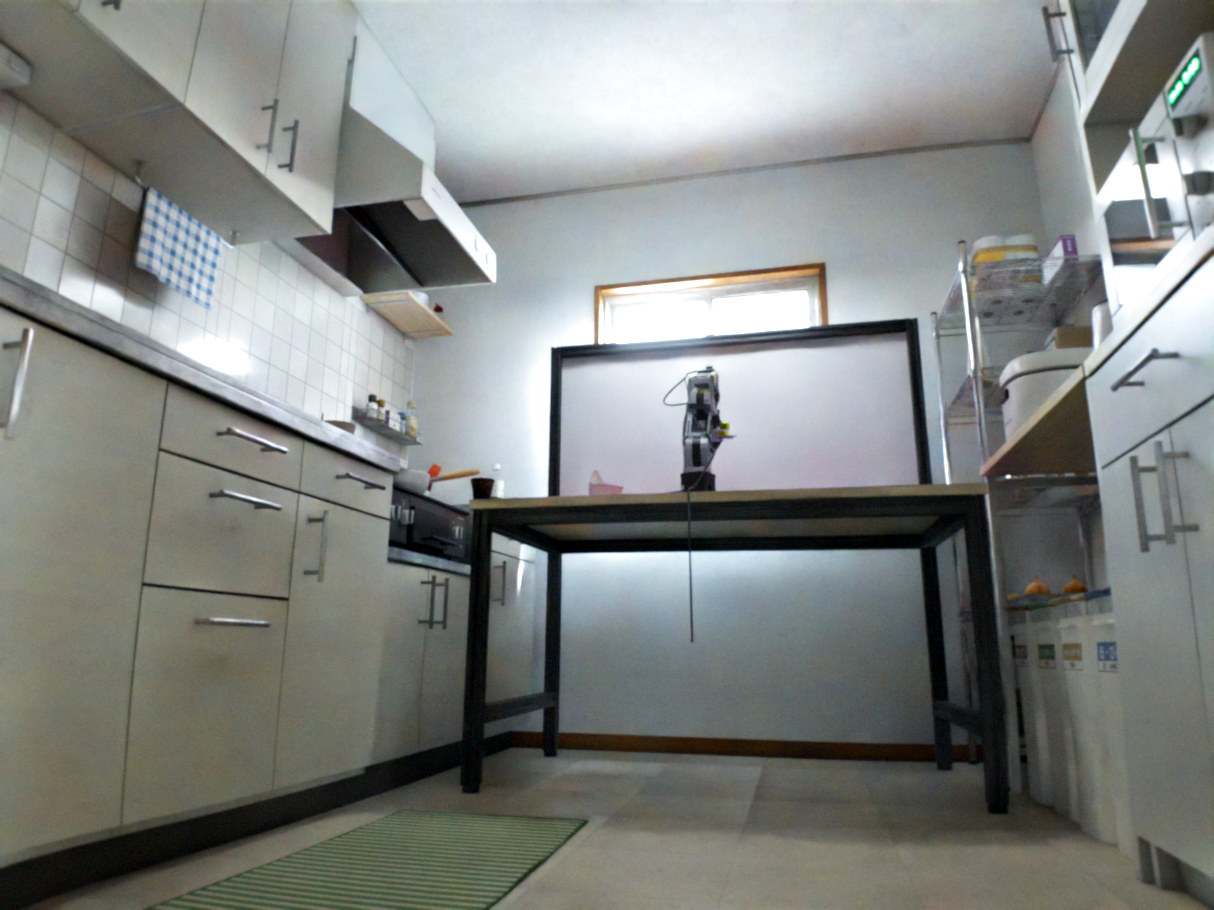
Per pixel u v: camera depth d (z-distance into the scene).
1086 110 1.562
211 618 1.432
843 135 3.339
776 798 2.194
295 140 2.189
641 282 3.558
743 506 2.239
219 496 1.499
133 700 1.298
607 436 3.258
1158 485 1.217
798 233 3.449
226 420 1.561
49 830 1.118
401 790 2.272
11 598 1.089
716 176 3.596
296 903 1.221
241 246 2.579
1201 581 1.083
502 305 3.703
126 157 2.025
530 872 1.443
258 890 1.279
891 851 1.602
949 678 2.933
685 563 3.244
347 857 1.516
